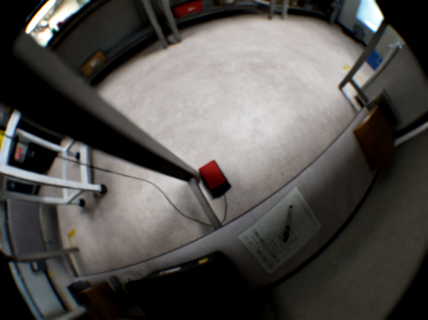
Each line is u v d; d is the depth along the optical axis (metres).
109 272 0.442
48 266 0.687
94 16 0.447
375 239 0.195
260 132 0.706
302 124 0.684
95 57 0.781
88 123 0.101
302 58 0.805
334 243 0.407
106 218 0.717
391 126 0.289
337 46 0.835
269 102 0.739
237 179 0.671
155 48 1.060
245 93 0.772
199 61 0.894
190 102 0.805
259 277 0.381
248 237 0.422
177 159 0.385
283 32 0.927
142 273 0.432
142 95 0.889
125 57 1.137
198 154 0.724
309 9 0.883
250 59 0.842
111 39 0.887
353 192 0.384
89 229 0.718
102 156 0.825
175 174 0.399
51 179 0.337
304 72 0.766
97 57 0.800
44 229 0.830
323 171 0.432
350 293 0.122
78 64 0.833
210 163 0.656
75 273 0.490
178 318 0.243
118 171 0.774
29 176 0.202
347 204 0.381
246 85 0.785
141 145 0.194
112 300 0.351
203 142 0.734
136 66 1.020
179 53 0.962
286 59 0.813
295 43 0.864
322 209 0.402
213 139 0.731
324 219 0.391
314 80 0.741
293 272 0.443
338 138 0.446
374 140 0.310
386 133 0.284
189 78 0.858
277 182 0.640
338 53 0.800
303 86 0.739
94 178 0.798
